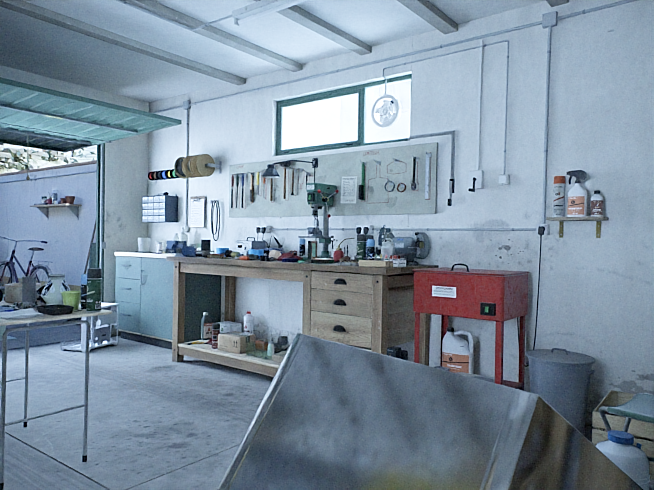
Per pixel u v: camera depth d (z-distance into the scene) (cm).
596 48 310.2
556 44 323.6
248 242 458.3
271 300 471.6
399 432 76.4
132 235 575.2
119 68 472.2
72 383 382.4
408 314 362.8
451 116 365.3
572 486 71.5
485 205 350.2
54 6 349.9
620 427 252.5
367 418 81.7
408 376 80.9
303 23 353.2
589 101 312.2
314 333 355.4
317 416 89.1
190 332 485.6
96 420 306.4
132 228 575.0
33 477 234.8
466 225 358.3
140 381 389.2
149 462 250.4
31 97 389.2
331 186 414.3
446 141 367.5
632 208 298.5
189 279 483.3
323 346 98.2
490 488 63.4
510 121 340.3
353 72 416.5
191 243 541.9
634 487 83.7
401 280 342.9
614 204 303.9
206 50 421.6
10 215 809.0
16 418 309.2
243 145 494.2
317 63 439.1
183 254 439.4
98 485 227.4
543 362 287.6
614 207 303.9
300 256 404.1
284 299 461.9
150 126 477.0
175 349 449.6
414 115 383.0
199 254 453.5
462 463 67.5
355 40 388.6
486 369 349.8
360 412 83.3
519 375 324.4
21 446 268.7
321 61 436.5
